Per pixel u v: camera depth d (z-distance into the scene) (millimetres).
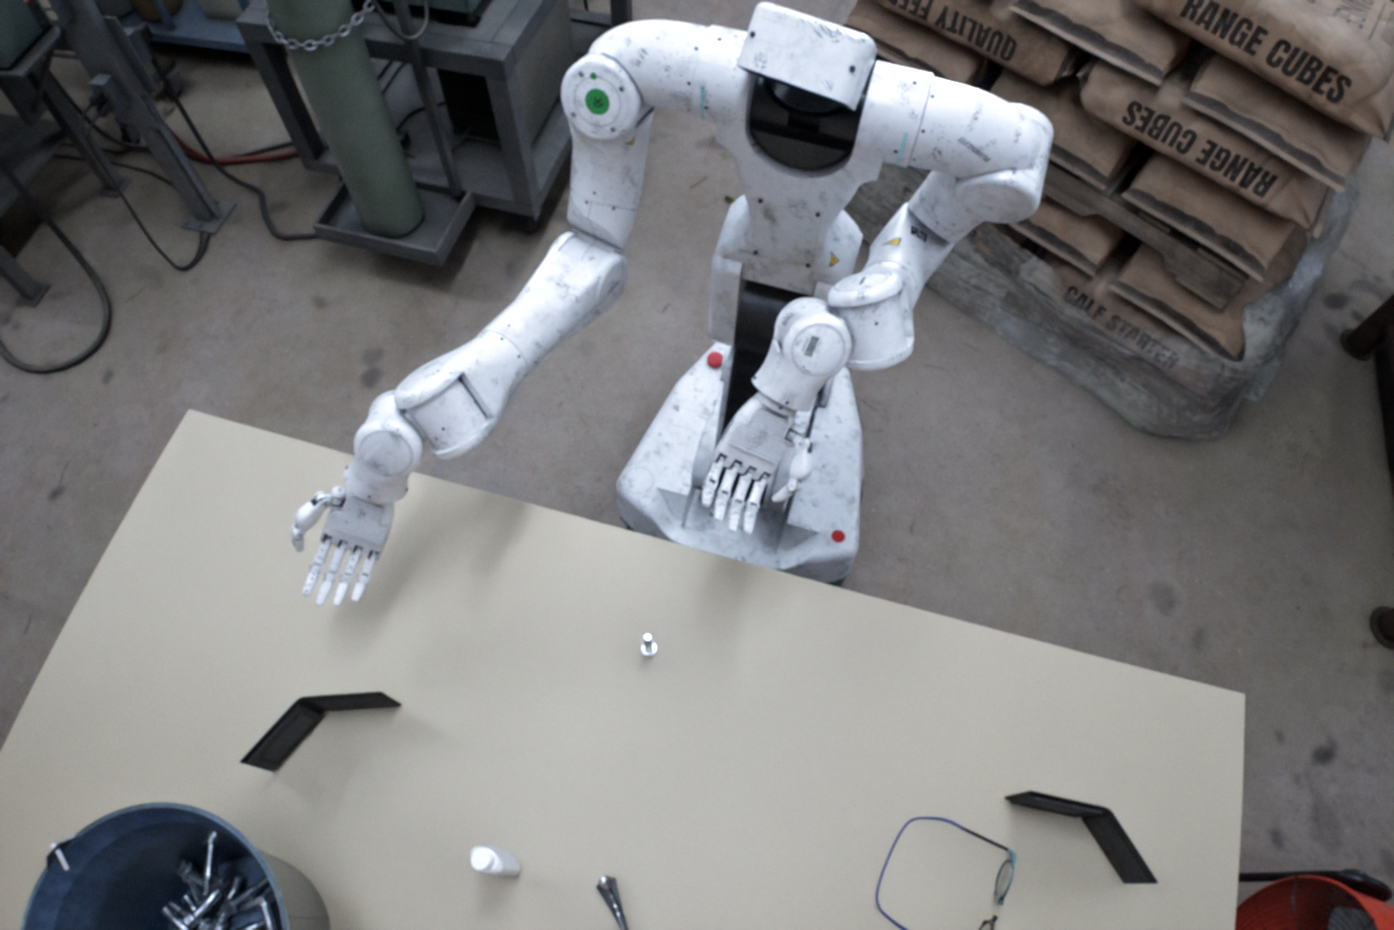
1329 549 2152
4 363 2286
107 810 1023
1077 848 1051
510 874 972
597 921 998
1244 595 2084
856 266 2533
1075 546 2133
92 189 2611
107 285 2424
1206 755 1108
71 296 2403
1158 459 2261
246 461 1265
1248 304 1988
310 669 1125
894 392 2329
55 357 2299
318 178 2638
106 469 2140
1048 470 2233
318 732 1087
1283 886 1445
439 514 1236
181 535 1206
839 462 1794
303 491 1246
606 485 2168
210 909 973
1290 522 2185
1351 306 2556
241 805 1038
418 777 1067
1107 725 1125
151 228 2532
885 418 2290
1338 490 2237
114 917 869
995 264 2417
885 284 875
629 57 865
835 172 918
